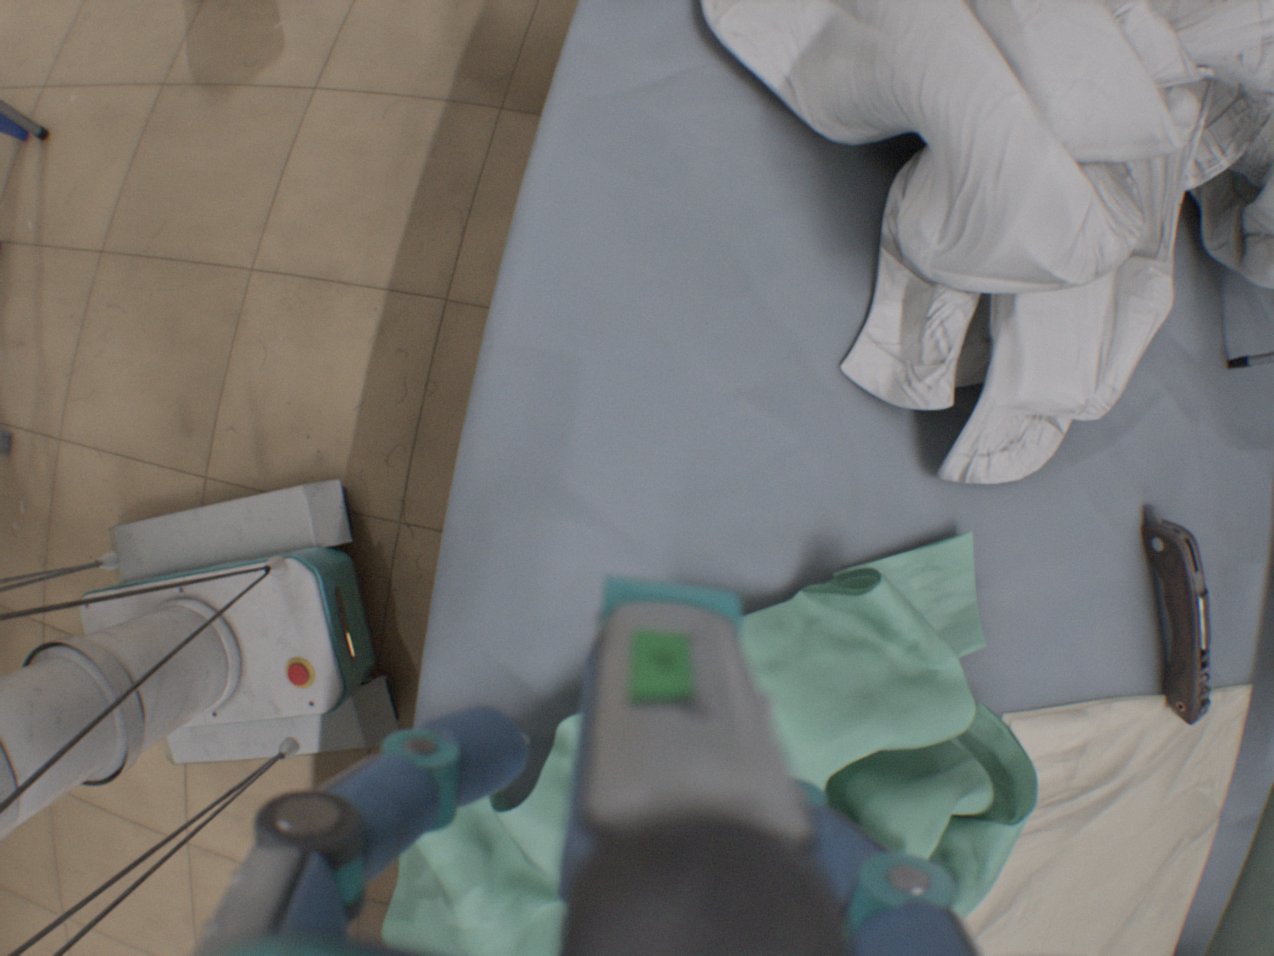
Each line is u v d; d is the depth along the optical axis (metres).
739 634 0.063
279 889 0.054
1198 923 0.289
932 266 0.202
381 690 0.956
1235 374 0.283
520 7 1.071
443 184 1.059
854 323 0.252
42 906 0.940
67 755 0.425
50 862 0.949
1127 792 0.270
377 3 1.038
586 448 0.240
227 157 1.009
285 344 1.029
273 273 1.025
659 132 0.243
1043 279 0.192
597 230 0.240
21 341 0.955
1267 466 0.287
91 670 0.506
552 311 0.239
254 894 0.052
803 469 0.249
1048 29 0.155
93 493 0.981
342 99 1.034
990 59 0.156
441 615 0.235
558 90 0.240
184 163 0.998
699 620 0.058
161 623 0.671
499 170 1.070
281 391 1.029
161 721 0.587
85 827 0.965
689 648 0.051
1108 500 0.268
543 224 0.238
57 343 0.967
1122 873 0.273
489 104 1.066
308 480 1.035
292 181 1.026
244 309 1.019
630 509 0.242
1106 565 0.268
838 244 0.251
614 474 0.241
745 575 0.247
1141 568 0.272
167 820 0.992
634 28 0.242
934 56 0.163
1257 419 0.285
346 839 0.067
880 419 0.253
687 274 0.244
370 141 1.042
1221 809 0.285
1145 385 0.272
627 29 0.242
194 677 0.669
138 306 0.991
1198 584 0.243
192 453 1.009
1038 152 0.156
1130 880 0.274
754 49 0.232
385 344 1.050
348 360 1.043
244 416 1.021
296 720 0.904
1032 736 0.260
